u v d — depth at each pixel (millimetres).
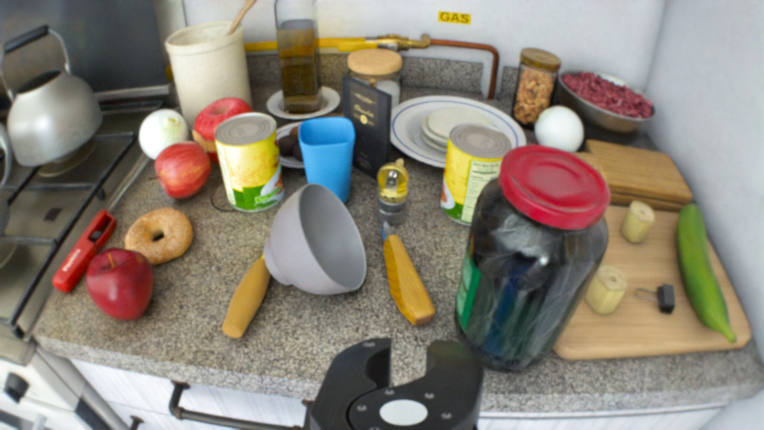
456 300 409
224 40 626
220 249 545
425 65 792
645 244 503
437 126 645
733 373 380
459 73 793
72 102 652
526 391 402
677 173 571
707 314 386
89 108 692
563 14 669
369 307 479
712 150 520
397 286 475
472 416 171
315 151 514
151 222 549
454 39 751
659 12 607
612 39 678
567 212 275
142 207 608
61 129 649
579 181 300
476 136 518
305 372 429
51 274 547
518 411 427
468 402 176
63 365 534
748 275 434
